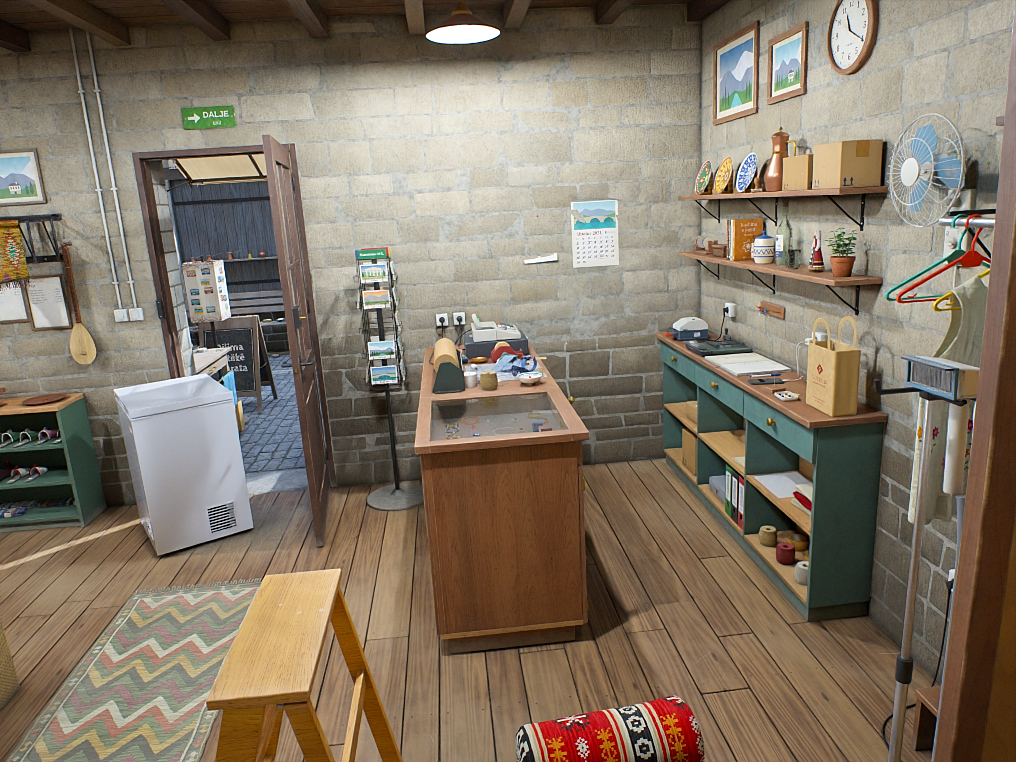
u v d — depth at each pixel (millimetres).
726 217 4089
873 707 2411
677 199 4449
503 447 2635
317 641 1378
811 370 2826
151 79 3991
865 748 2235
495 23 4104
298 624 1440
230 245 9315
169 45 3961
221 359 5661
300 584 1597
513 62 4164
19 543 4083
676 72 4266
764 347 3720
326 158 4186
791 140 3111
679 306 4614
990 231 2105
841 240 2701
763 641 2811
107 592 3479
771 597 3114
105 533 4160
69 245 4155
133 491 4549
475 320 4076
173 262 4589
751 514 3469
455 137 4230
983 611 958
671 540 3690
